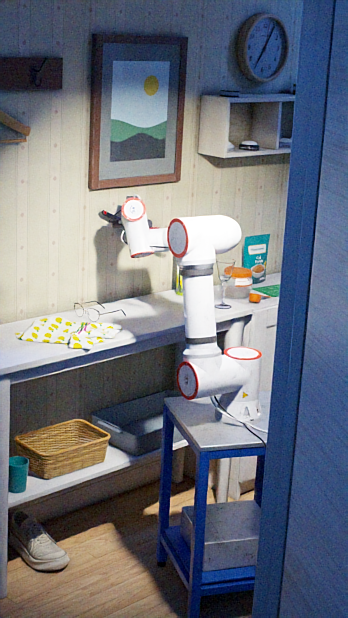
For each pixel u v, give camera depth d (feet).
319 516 6.847
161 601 10.541
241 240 13.356
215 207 12.832
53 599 10.442
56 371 10.181
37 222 10.864
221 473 12.585
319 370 6.806
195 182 12.458
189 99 12.027
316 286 6.834
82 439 11.528
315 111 6.765
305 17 6.728
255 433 9.905
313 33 6.705
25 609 10.230
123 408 12.211
